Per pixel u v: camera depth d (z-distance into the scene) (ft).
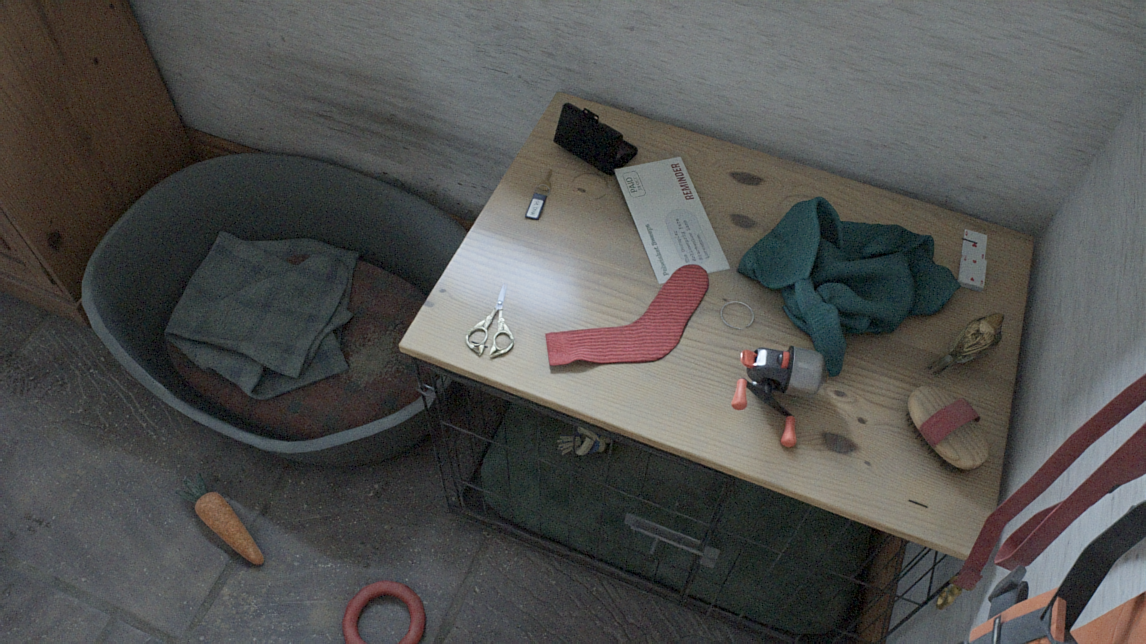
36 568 5.420
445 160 5.886
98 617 5.258
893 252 4.189
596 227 4.354
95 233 6.164
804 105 4.429
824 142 4.560
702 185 4.529
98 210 6.118
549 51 4.802
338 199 6.413
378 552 5.538
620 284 4.162
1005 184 4.318
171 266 6.382
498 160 5.678
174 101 6.579
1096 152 3.981
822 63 4.199
